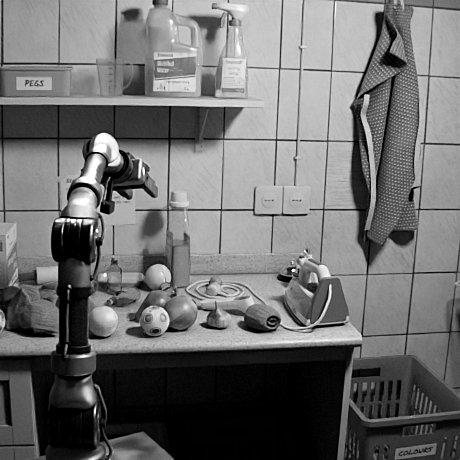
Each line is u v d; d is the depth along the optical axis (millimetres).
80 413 1259
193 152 2207
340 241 2352
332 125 2263
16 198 2145
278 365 2410
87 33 2076
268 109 2217
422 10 2230
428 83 2288
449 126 2330
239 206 2268
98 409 1286
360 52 2227
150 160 2190
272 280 2243
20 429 1738
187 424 2301
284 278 2235
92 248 1246
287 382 2419
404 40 2157
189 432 2307
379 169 2258
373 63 2179
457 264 2446
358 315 2421
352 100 2256
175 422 2393
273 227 2303
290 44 2184
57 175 2151
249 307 1847
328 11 2182
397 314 2446
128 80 2127
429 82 2287
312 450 2147
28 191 2147
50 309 1757
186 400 2382
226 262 2281
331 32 2197
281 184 2276
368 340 2448
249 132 2222
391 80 2235
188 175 2220
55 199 2166
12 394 1715
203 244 2275
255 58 2176
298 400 2293
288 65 2197
